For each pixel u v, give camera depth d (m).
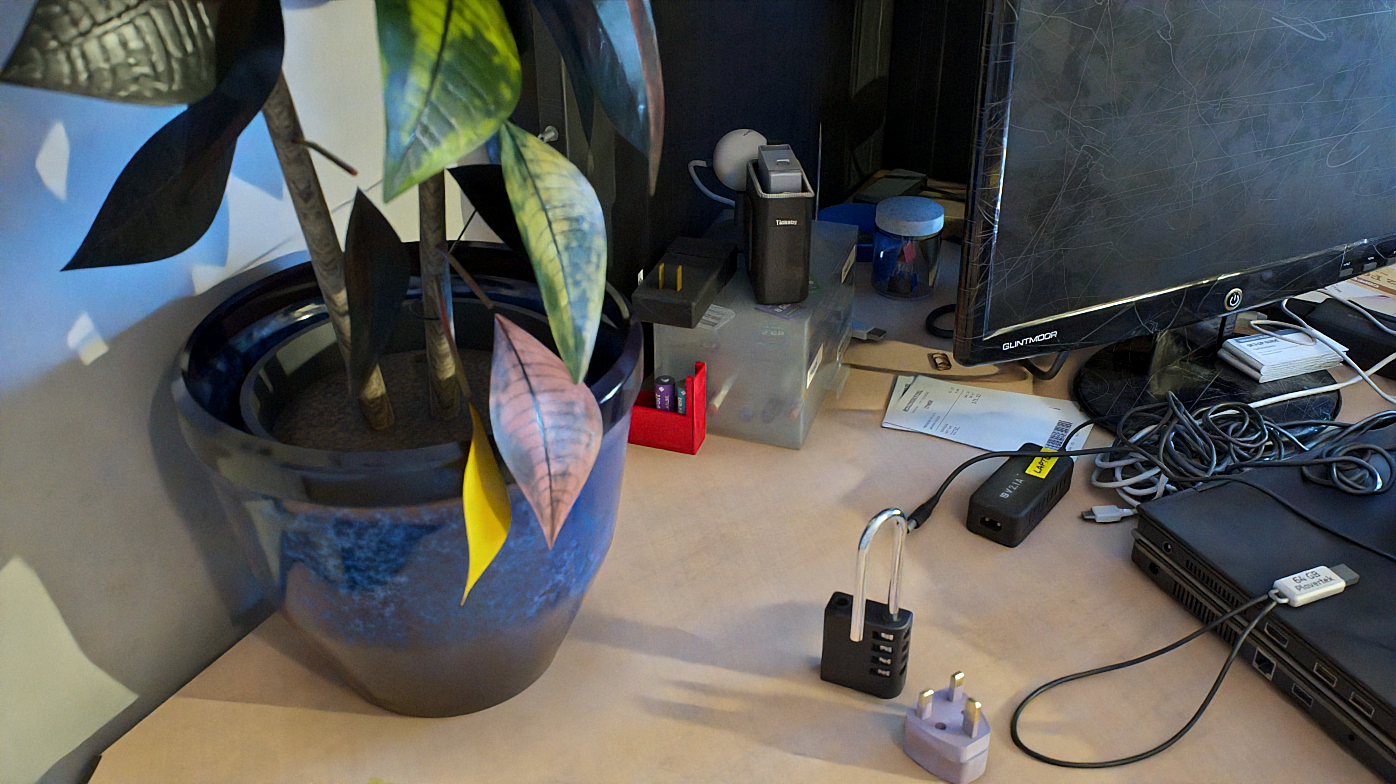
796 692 0.723
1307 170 0.928
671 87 0.939
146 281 0.663
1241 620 0.736
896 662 0.703
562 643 0.758
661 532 0.850
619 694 0.722
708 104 0.998
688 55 0.950
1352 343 1.026
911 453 0.930
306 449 0.558
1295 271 0.968
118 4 0.388
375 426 0.655
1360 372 0.978
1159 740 0.691
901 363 1.042
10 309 0.597
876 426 0.961
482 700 0.696
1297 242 0.958
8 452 0.615
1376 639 0.686
